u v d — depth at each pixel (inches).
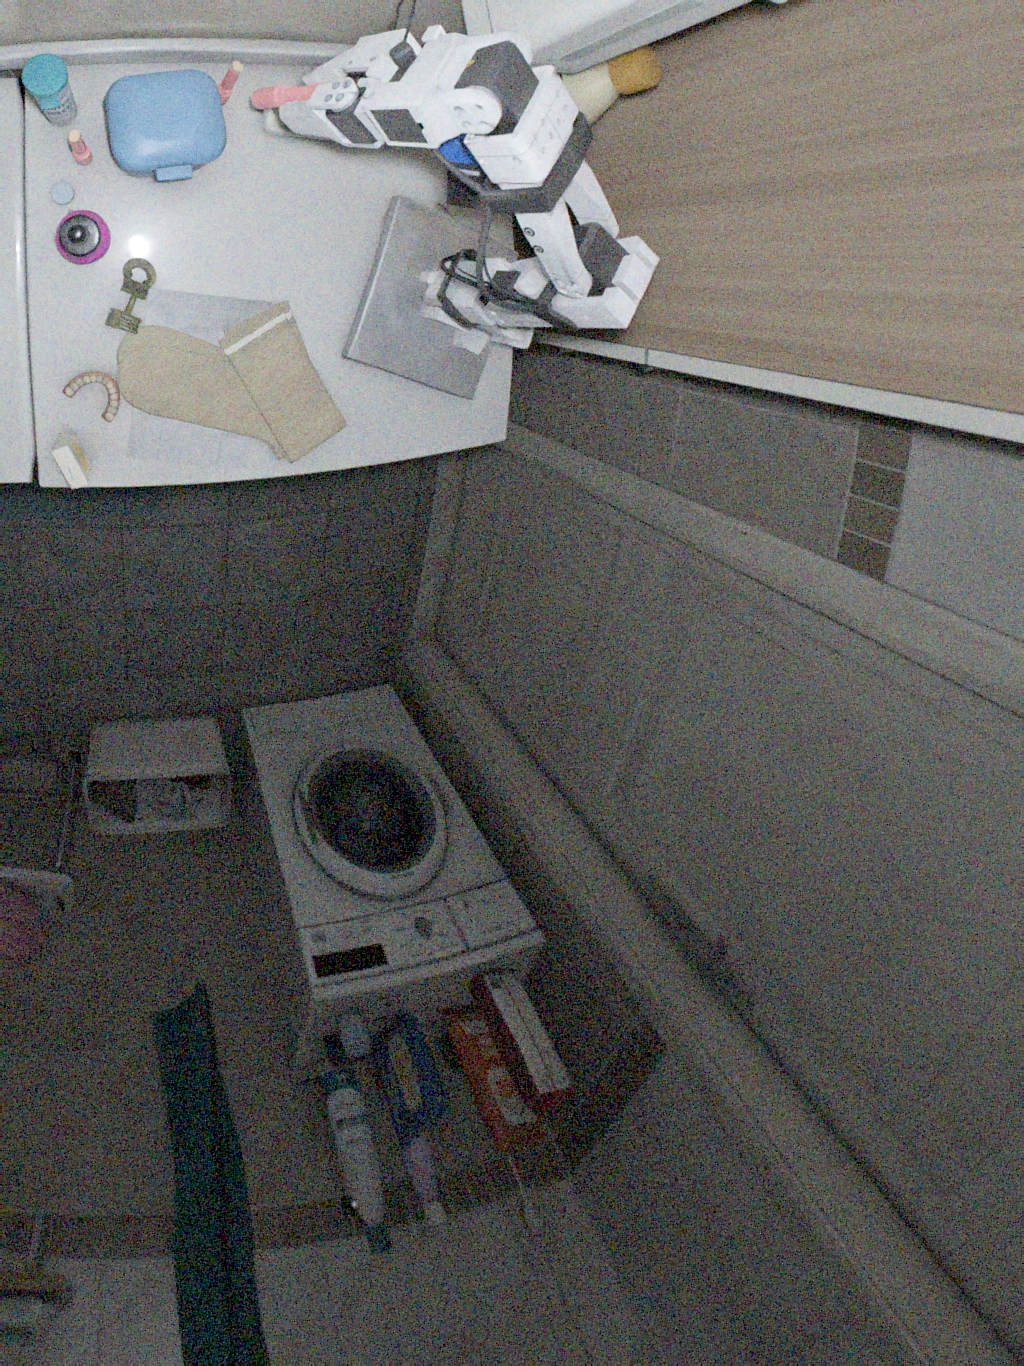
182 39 16.81
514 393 39.20
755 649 15.77
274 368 17.86
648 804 18.65
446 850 27.39
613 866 18.76
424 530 51.65
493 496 44.96
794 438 14.56
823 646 12.65
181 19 15.70
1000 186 4.04
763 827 12.16
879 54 5.86
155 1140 15.84
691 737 17.66
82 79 18.19
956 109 4.62
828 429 13.03
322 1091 17.88
